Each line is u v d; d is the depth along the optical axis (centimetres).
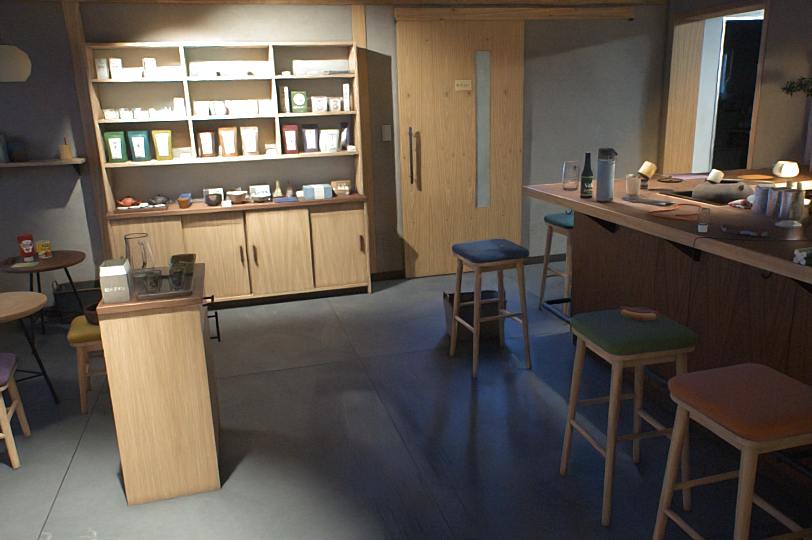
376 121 508.7
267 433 300.7
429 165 524.3
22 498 258.7
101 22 443.4
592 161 567.5
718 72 578.8
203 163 481.2
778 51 449.6
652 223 265.4
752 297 250.8
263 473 268.9
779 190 262.7
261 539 229.1
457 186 535.0
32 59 438.0
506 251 342.1
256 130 468.2
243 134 466.4
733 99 889.0
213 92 471.4
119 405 240.4
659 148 579.8
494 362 370.6
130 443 244.9
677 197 323.6
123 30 447.9
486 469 266.4
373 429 300.9
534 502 244.4
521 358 374.9
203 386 247.1
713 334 273.4
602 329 227.0
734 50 886.8
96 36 444.5
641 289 318.6
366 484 258.9
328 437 295.2
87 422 318.1
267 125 486.8
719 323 269.3
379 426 303.4
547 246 441.3
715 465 264.9
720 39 571.9
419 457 276.6
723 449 276.2
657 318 235.6
